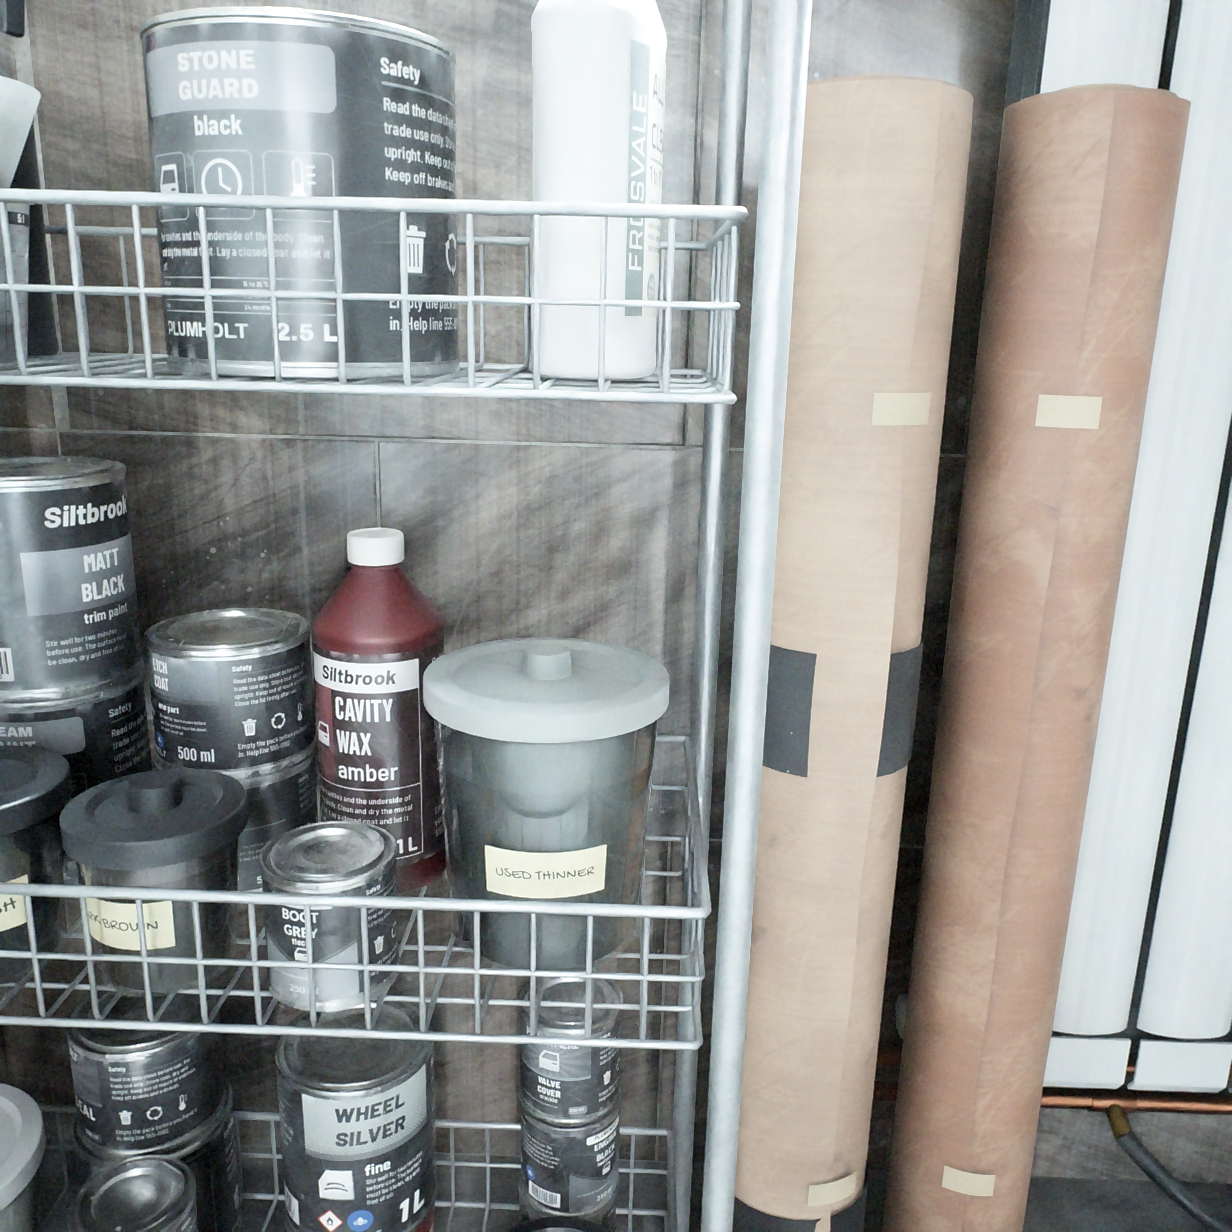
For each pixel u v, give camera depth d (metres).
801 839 0.685
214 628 0.689
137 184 0.834
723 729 0.939
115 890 0.548
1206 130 0.697
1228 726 0.801
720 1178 0.575
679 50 0.801
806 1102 0.731
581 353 0.551
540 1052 0.739
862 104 0.573
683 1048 0.564
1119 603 0.781
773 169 0.445
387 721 0.664
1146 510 0.762
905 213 0.584
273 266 0.468
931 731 0.935
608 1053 0.747
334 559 0.908
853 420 0.614
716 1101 0.564
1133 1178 1.049
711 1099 0.567
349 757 0.670
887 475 0.622
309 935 0.553
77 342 0.866
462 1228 0.977
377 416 0.876
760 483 0.478
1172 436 0.747
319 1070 0.731
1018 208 0.623
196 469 0.891
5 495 0.615
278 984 0.588
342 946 0.576
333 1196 0.730
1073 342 0.616
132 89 0.817
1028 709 0.666
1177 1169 1.045
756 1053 0.739
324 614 0.667
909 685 0.675
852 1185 0.763
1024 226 0.621
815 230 0.599
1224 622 0.785
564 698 0.590
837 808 0.673
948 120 0.583
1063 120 0.594
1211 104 0.693
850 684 0.651
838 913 0.692
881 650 0.643
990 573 0.669
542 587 0.910
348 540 0.665
